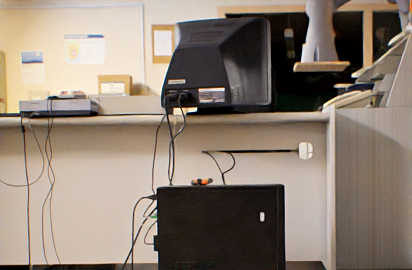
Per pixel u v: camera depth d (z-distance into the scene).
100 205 3.272
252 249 2.693
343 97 3.686
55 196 3.272
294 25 11.478
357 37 12.697
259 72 3.177
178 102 2.854
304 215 3.260
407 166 3.291
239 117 3.049
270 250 2.695
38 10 9.055
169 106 2.944
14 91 9.132
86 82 9.110
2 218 3.283
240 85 3.009
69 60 9.090
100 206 3.272
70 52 9.081
